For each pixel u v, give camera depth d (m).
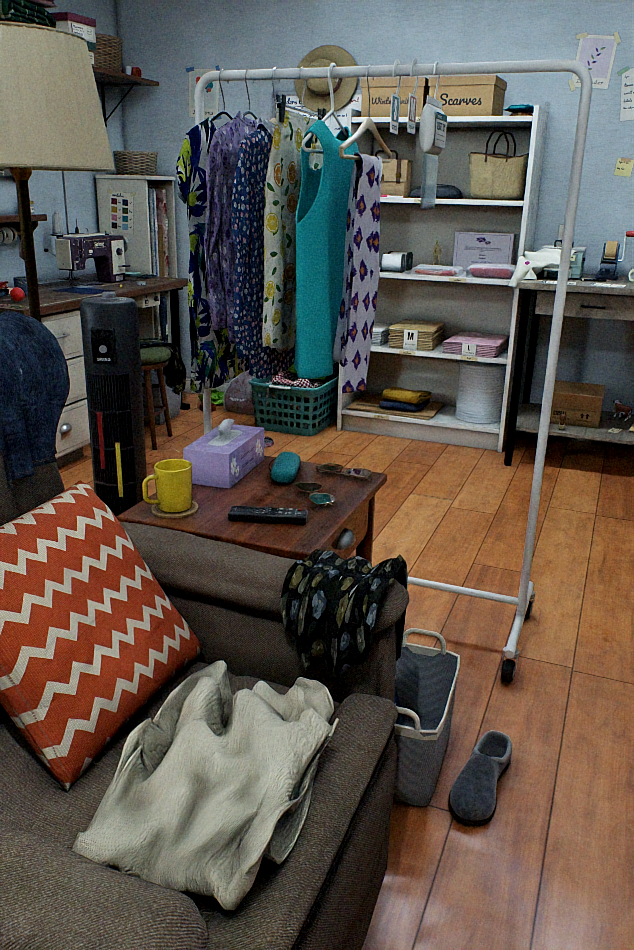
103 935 0.705
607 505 3.386
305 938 0.970
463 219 4.093
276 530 1.605
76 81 1.492
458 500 3.403
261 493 1.797
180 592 1.442
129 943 0.699
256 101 4.338
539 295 3.546
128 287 4.003
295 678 1.394
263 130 2.035
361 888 1.159
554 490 3.542
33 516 1.241
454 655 1.891
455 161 4.020
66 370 1.298
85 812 1.054
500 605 2.548
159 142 4.622
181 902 0.748
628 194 3.816
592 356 4.107
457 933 1.421
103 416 2.035
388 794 1.288
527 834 1.643
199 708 1.108
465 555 2.891
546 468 3.822
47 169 1.774
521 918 1.453
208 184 1.975
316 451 3.992
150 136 4.631
